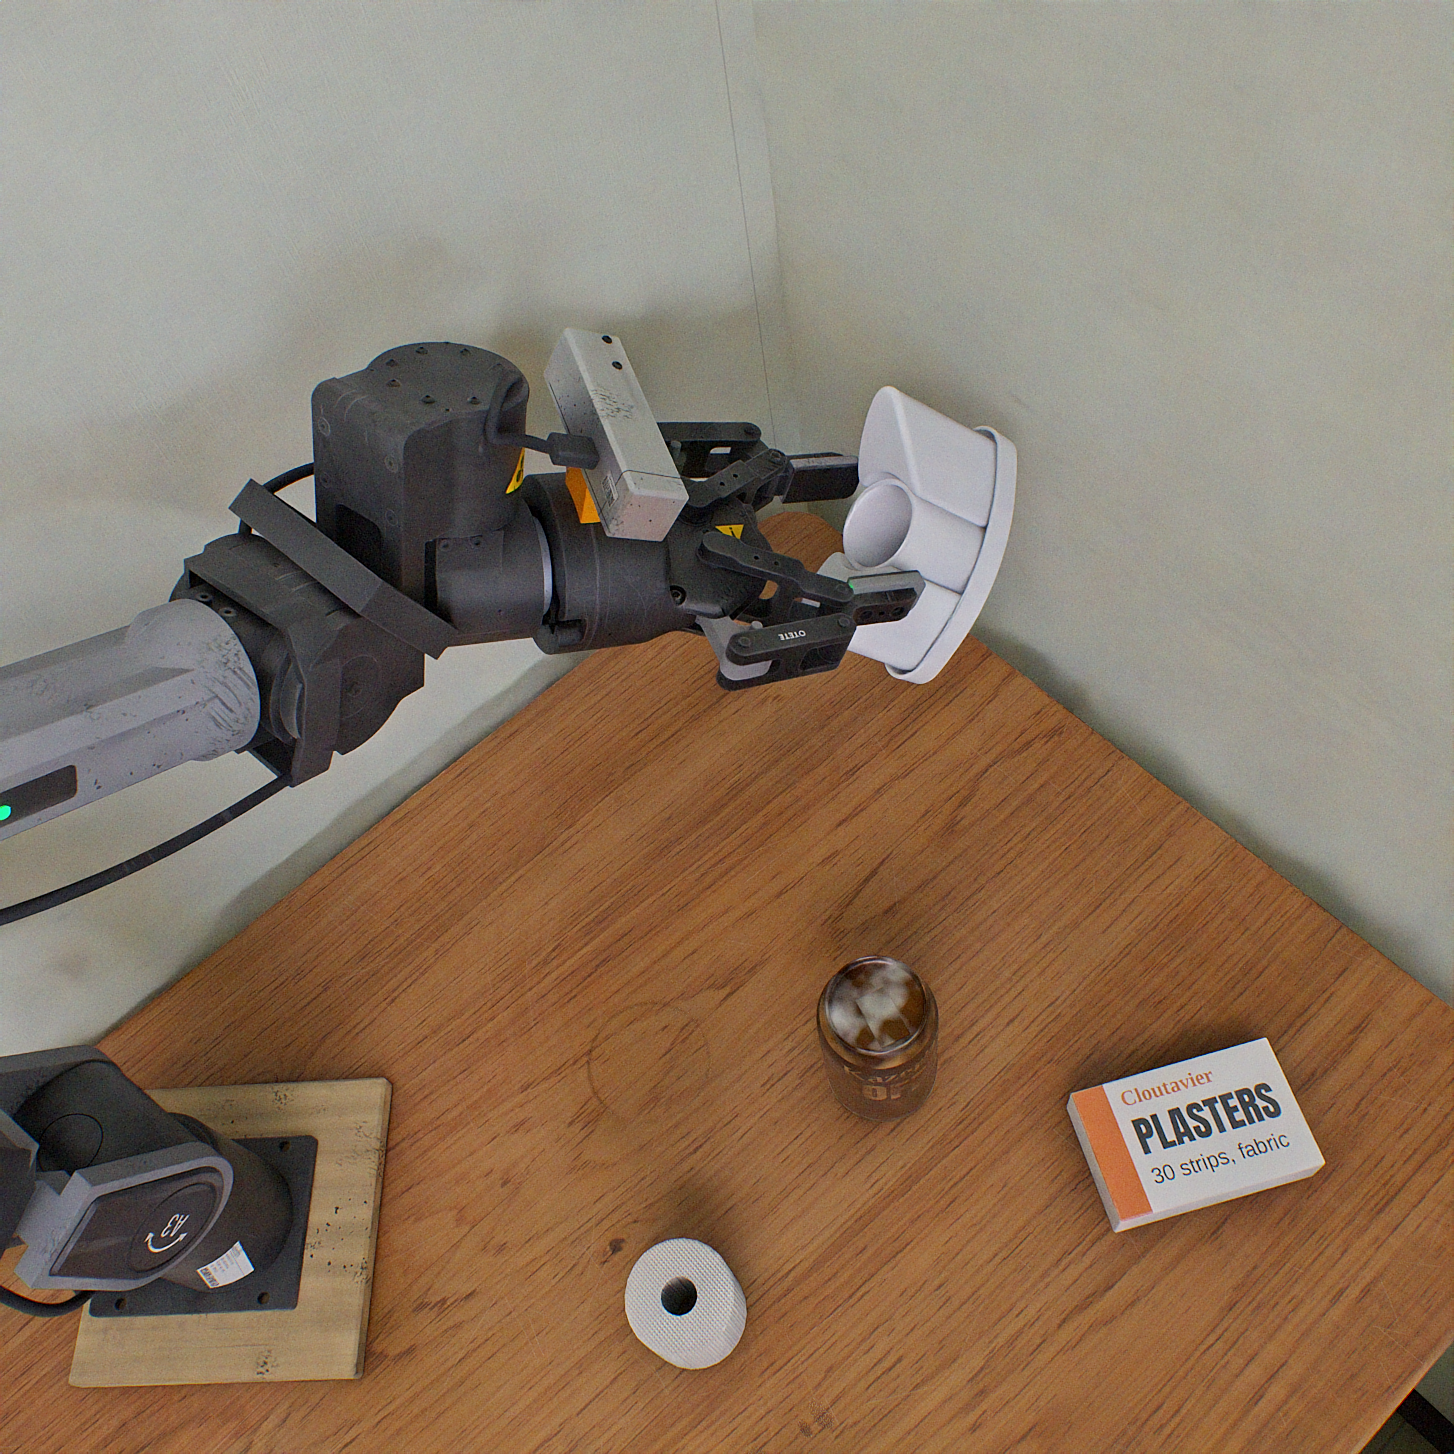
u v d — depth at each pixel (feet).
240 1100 2.330
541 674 2.834
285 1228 2.180
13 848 2.164
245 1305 2.145
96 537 1.915
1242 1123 2.082
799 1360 2.066
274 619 1.552
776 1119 2.249
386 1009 2.426
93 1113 1.830
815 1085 2.269
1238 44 1.507
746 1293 2.122
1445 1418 3.720
